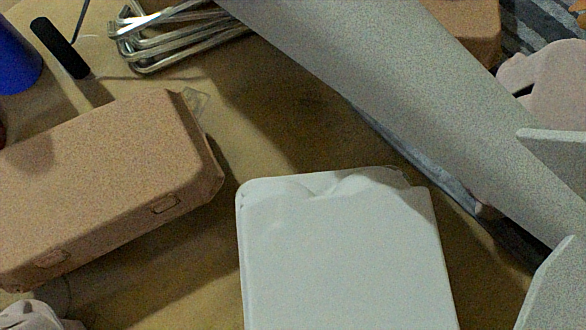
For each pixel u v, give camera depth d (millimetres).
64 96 424
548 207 200
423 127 222
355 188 305
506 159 202
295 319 268
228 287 375
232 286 375
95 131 339
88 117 343
